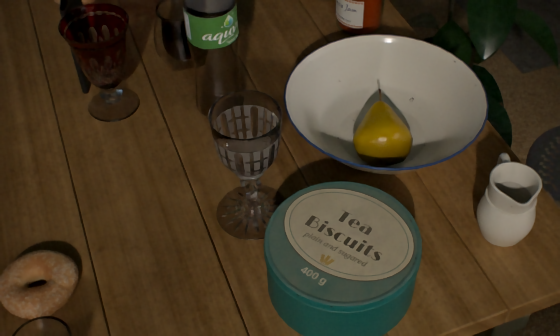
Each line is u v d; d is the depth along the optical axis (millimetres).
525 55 2350
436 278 857
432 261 873
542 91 2235
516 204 815
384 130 918
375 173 932
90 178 963
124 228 906
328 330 777
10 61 1127
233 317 821
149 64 1123
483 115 939
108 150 998
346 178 964
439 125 1008
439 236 899
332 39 1167
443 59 1026
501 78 2276
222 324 815
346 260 779
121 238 896
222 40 937
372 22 1158
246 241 893
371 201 835
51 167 976
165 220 915
